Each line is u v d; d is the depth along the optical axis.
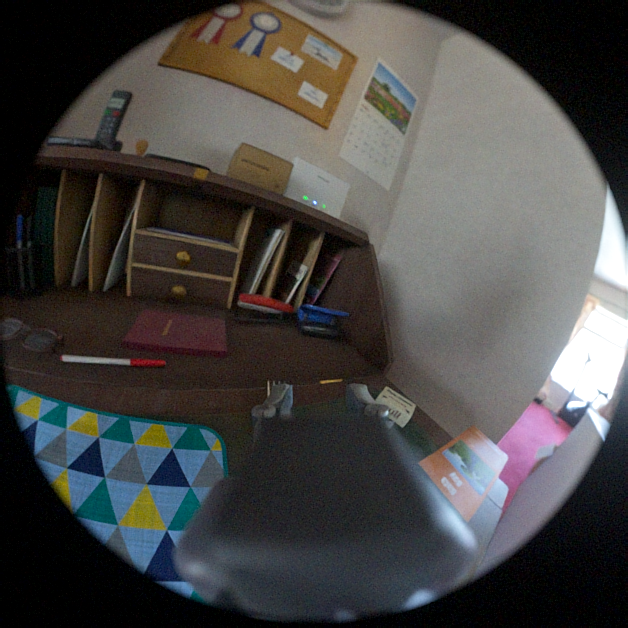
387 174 0.724
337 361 0.391
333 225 0.413
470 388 0.488
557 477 0.338
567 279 0.279
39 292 0.171
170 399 0.175
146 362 0.194
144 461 0.101
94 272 0.272
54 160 0.110
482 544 0.077
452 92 0.499
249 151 0.309
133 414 0.135
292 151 0.534
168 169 0.228
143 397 0.159
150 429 0.130
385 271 0.852
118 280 0.359
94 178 0.252
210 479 0.116
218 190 0.290
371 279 0.461
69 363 0.131
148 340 0.225
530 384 0.338
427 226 0.683
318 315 0.510
